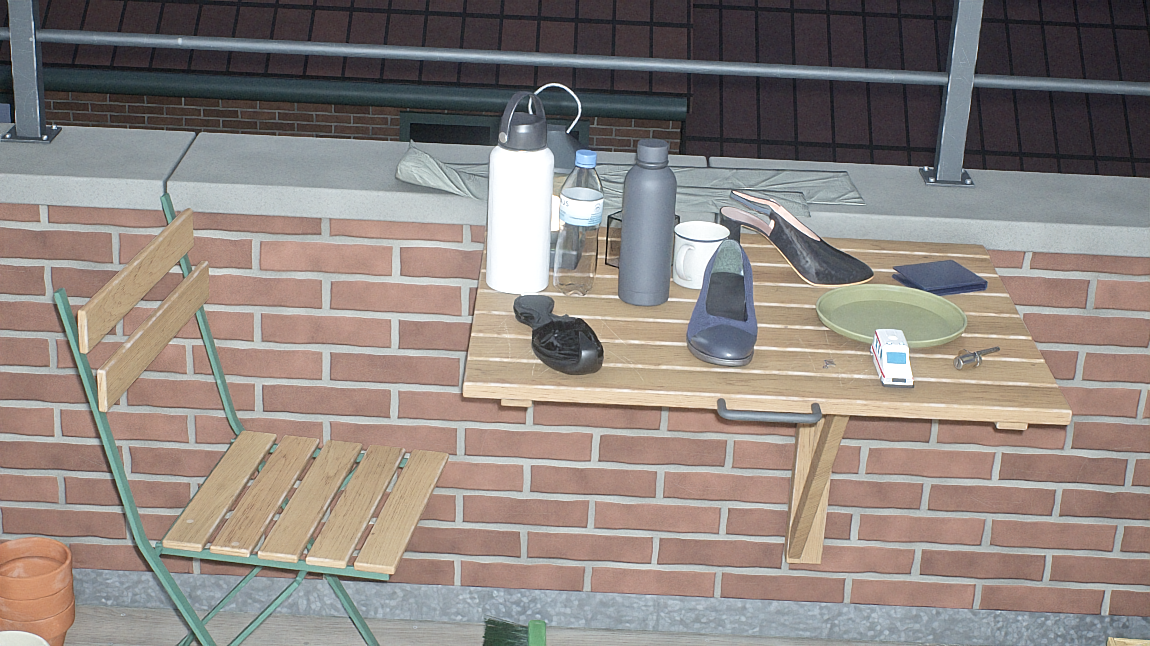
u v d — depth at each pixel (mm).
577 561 3232
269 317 3065
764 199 2796
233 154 3093
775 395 2421
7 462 3169
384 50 3064
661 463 3160
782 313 2677
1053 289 3036
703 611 3266
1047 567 3230
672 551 3224
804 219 2968
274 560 2543
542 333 2475
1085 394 3106
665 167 2622
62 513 3205
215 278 3040
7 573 3049
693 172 3116
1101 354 3079
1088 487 3171
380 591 3256
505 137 2617
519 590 3253
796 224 2808
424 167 2933
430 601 3263
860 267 2791
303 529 2602
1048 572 3234
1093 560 3224
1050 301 3044
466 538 3217
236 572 3246
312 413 3130
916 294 2726
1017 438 3137
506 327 2584
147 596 3264
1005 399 2444
